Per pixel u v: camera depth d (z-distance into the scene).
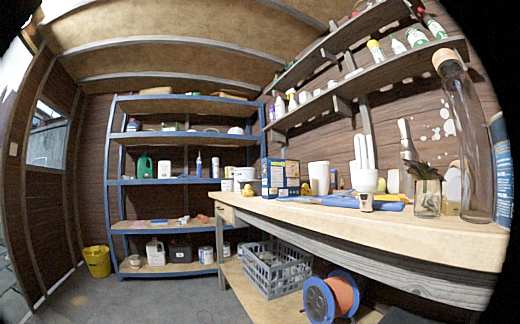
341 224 0.215
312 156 1.120
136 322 0.759
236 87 1.648
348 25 0.442
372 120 0.646
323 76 0.906
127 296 1.024
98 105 1.446
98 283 1.068
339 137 0.877
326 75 0.879
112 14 0.451
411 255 0.109
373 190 0.201
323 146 1.012
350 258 0.246
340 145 0.877
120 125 1.582
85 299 0.775
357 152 0.216
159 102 1.456
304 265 0.953
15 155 0.364
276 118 1.238
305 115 1.003
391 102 0.515
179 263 1.573
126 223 1.453
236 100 1.571
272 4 0.575
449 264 0.058
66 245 1.086
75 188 1.356
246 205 0.570
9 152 0.300
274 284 0.907
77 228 1.357
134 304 0.948
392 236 0.137
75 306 0.637
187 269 1.467
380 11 0.249
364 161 0.205
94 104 1.421
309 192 0.595
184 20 0.736
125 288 1.130
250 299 0.818
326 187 0.609
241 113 1.914
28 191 0.574
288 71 0.976
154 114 1.721
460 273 0.050
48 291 0.582
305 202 0.364
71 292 0.764
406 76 0.356
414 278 0.123
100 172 1.516
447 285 0.065
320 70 0.917
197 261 1.665
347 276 0.543
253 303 0.779
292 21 0.736
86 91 1.284
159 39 0.840
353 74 0.548
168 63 1.225
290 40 0.939
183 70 1.371
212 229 1.512
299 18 0.658
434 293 0.082
